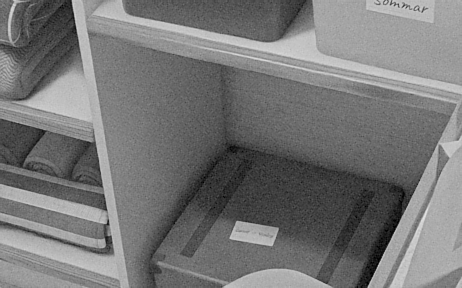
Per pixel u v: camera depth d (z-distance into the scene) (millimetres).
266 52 1495
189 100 1972
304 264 1879
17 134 2136
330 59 1475
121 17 1579
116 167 1773
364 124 2026
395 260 888
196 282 1884
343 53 1464
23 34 1699
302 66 1466
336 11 1426
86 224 1944
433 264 520
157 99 1853
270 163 2080
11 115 1769
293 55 1486
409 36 1400
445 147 714
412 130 1988
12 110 1763
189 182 2056
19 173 2021
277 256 1897
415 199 940
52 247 2013
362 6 1403
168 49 1542
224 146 2174
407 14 1379
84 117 1738
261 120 2127
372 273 1924
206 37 1529
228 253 1909
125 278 1908
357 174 2107
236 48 1506
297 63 1472
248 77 2076
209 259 1901
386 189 2008
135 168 1836
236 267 1883
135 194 1858
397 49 1421
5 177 2016
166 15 1550
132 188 1843
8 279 2110
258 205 1995
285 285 203
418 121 1970
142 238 1923
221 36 1529
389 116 1991
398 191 2002
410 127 1986
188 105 1973
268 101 2091
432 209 561
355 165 2095
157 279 1926
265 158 2091
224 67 2086
